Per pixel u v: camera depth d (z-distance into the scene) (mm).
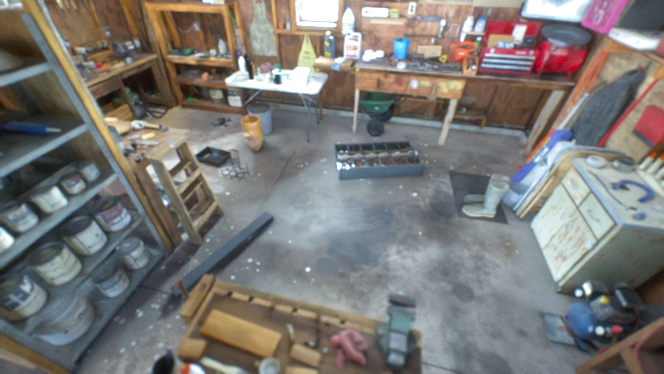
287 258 2367
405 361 1018
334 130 4032
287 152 3599
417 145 3721
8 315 1425
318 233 2574
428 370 1737
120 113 3717
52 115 1714
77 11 3632
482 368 1744
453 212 2776
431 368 1745
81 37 3726
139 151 2096
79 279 1664
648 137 1964
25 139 1428
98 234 1782
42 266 1509
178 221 2476
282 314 1150
